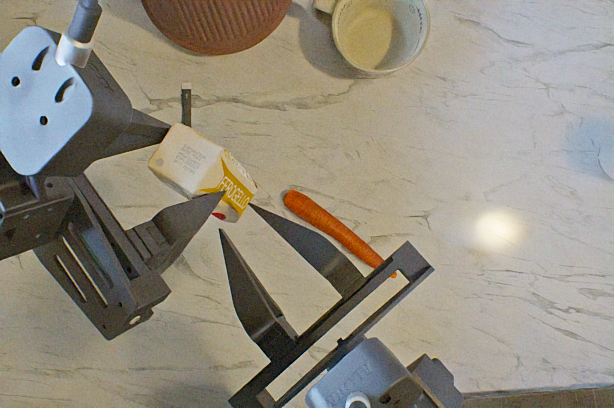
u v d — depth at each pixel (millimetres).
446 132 774
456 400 362
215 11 653
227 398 761
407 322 763
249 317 372
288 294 766
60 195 284
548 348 760
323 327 374
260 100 778
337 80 779
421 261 374
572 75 776
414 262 374
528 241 766
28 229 292
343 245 756
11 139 240
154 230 324
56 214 297
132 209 773
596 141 771
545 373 758
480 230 768
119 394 762
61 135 232
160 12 698
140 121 374
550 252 765
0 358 766
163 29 752
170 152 386
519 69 777
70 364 765
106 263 294
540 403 721
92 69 242
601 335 760
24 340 767
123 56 783
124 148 387
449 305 763
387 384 273
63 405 763
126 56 783
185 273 769
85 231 297
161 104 779
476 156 772
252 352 763
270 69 780
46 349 766
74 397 763
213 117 778
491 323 762
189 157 383
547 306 762
